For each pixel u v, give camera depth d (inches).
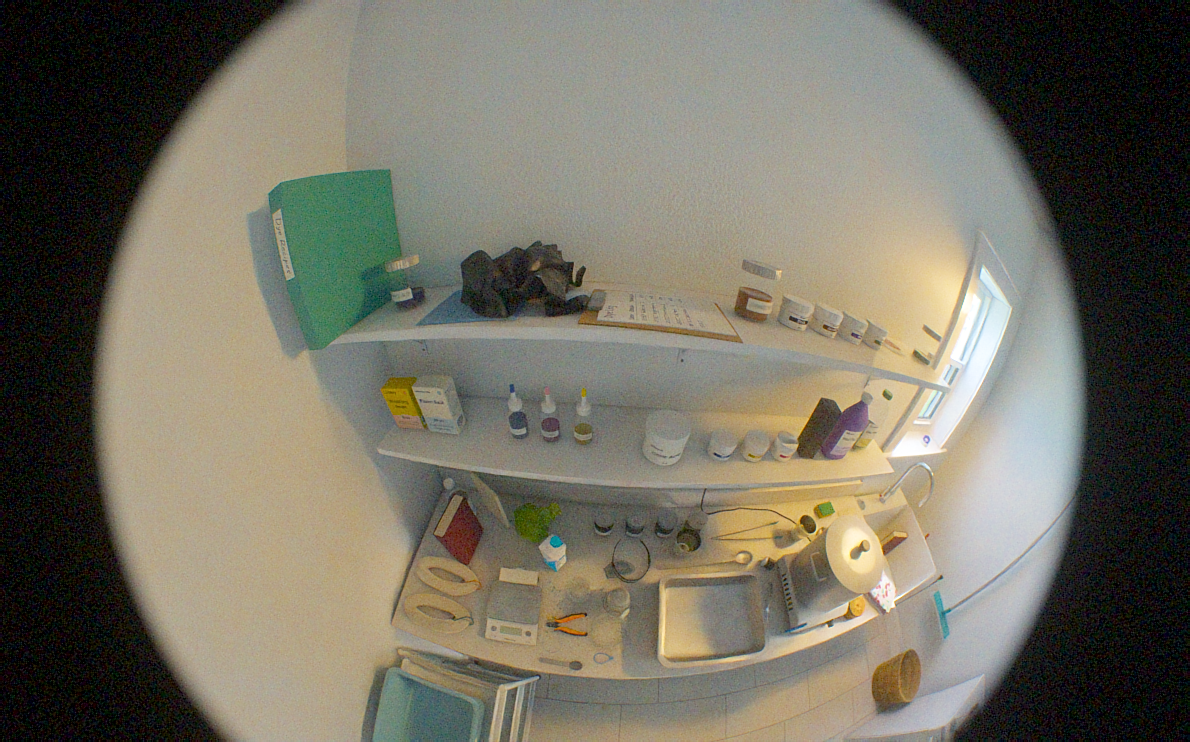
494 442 24.86
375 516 25.01
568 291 19.23
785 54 6.45
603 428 26.62
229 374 8.33
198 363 5.46
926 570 22.44
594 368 26.83
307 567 13.94
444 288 21.36
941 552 25.56
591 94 12.19
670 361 25.62
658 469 22.88
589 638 24.93
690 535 32.98
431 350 26.79
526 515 32.30
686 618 26.16
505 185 16.95
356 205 13.11
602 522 33.36
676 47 8.67
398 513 29.41
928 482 36.91
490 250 20.33
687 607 27.25
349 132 11.63
